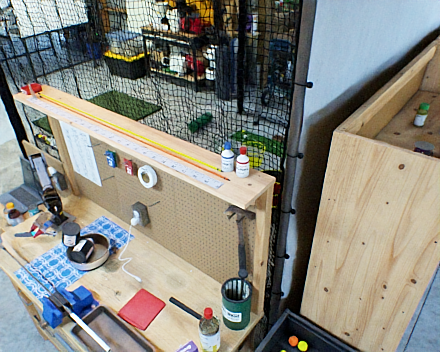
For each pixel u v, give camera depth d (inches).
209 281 70.96
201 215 63.28
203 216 63.02
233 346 60.07
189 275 72.32
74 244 74.58
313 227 69.74
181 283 70.80
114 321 64.20
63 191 101.71
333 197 49.73
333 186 48.88
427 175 40.13
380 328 55.61
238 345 61.21
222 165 49.42
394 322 53.23
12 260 77.20
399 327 53.06
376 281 51.79
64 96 73.51
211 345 56.86
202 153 53.90
